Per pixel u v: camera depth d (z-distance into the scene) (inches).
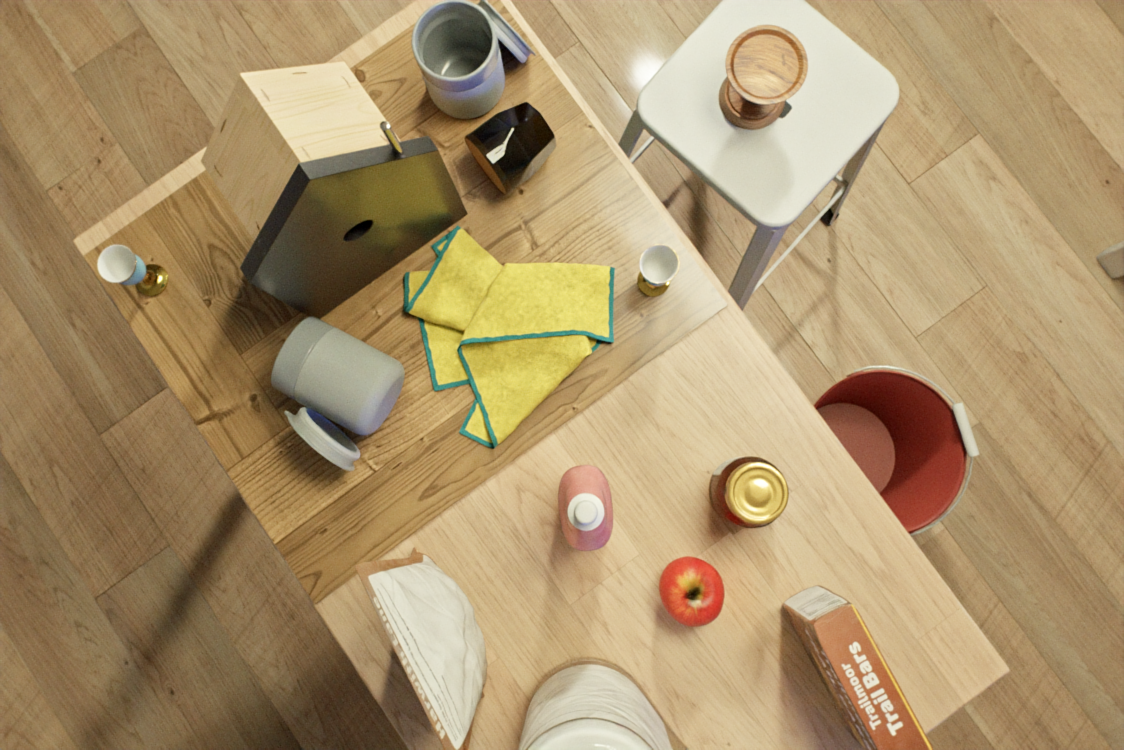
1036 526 72.23
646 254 36.94
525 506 39.02
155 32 78.22
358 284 39.17
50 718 72.64
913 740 32.59
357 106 32.51
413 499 39.06
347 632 38.67
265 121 30.14
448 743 29.43
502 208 40.24
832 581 38.39
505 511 39.02
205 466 74.36
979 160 75.32
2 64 78.27
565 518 33.02
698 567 36.52
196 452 74.49
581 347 38.46
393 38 41.16
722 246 75.11
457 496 39.02
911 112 75.85
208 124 77.27
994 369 73.56
